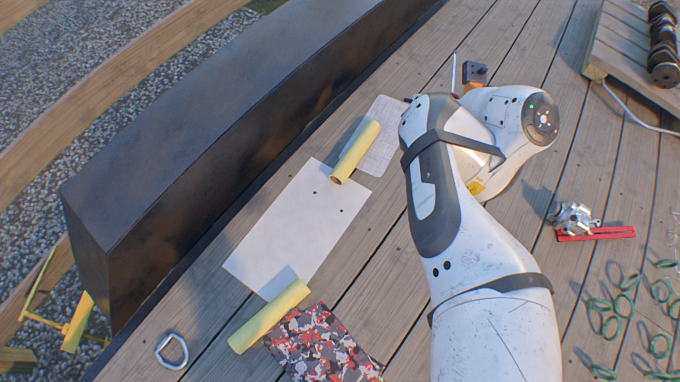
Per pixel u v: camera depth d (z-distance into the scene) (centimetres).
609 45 111.5
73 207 66.5
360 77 119.7
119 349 71.6
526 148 37.6
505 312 21.7
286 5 101.0
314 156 98.8
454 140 35.8
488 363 19.6
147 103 185.1
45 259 97.0
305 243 86.0
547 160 98.4
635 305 75.2
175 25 98.0
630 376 66.2
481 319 22.1
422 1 129.7
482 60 120.4
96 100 88.2
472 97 48.6
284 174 95.9
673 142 103.4
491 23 133.2
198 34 108.3
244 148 86.0
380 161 97.7
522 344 19.8
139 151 73.7
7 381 107.8
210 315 76.9
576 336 72.6
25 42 232.0
